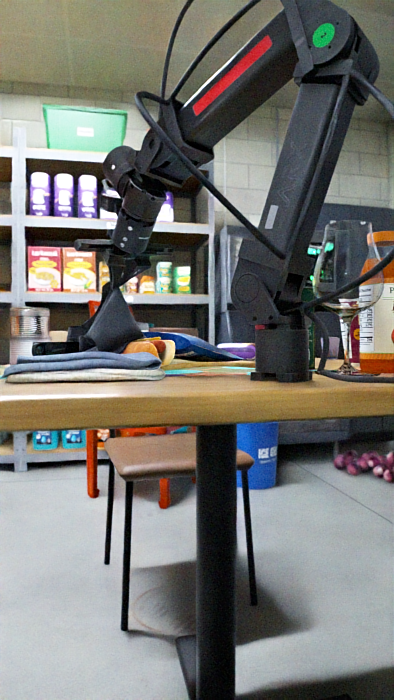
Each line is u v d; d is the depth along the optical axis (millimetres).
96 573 1488
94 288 2789
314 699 933
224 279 2879
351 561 1560
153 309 3426
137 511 2057
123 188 642
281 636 1153
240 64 512
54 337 2737
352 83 442
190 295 2881
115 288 765
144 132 3394
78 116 2800
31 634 1156
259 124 3585
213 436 774
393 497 2210
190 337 837
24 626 1190
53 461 2930
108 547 1545
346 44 415
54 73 3117
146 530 1844
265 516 1991
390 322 608
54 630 1176
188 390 408
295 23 441
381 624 1192
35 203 2712
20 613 1250
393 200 3782
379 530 1818
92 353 503
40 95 3229
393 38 2723
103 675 1010
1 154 2624
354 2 2425
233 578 793
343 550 1646
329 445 3371
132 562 1568
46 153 2678
